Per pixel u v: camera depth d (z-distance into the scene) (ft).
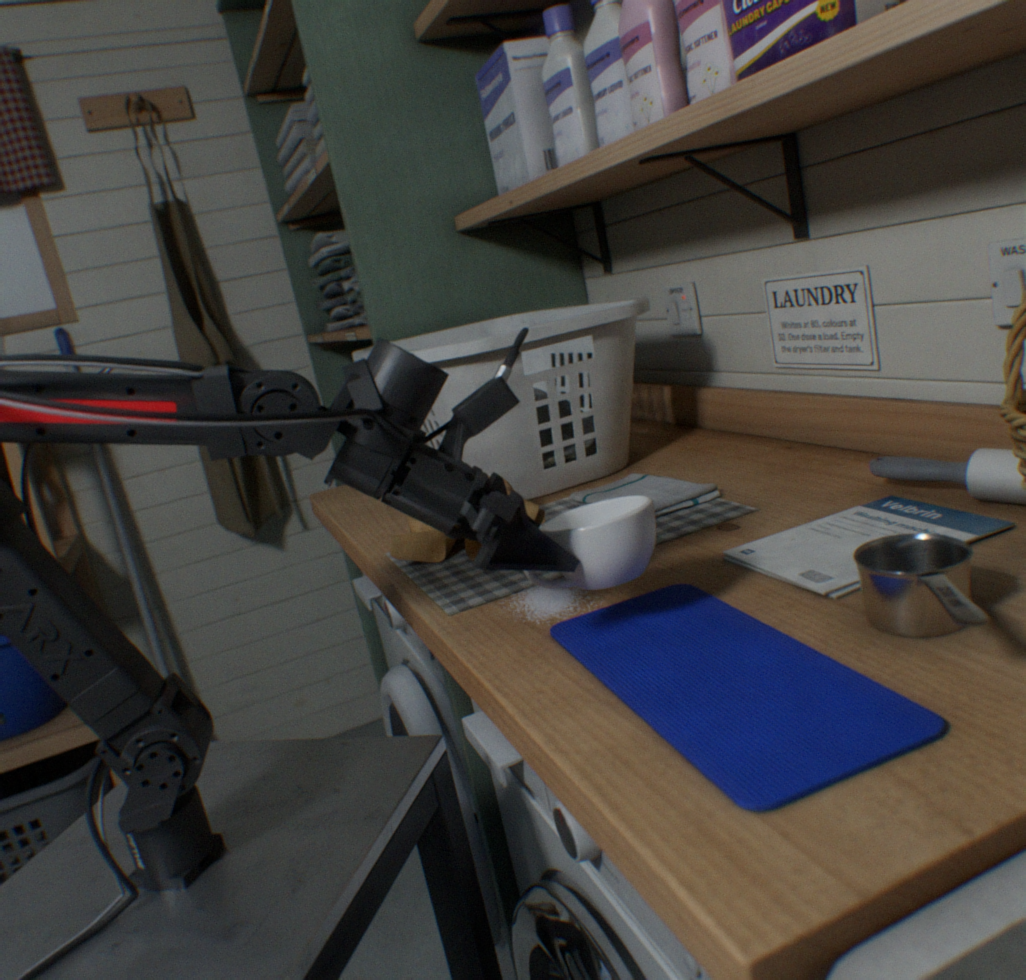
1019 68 2.638
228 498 7.455
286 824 2.387
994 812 1.402
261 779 2.655
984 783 1.474
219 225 7.532
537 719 1.997
